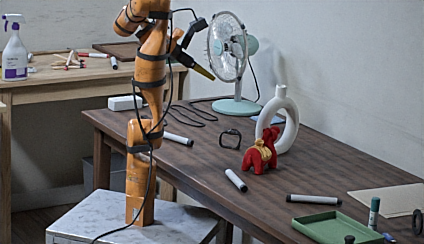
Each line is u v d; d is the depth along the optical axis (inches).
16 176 187.38
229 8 166.83
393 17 134.73
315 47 149.30
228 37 150.23
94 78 169.28
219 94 172.00
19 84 162.08
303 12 150.76
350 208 120.15
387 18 135.74
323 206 120.24
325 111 148.94
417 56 131.74
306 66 151.56
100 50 184.70
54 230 123.61
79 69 171.65
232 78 168.25
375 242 109.15
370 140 141.29
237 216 122.61
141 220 126.48
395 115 136.49
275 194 123.08
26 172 188.30
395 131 136.81
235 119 152.23
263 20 159.34
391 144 137.75
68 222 126.33
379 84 138.52
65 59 172.94
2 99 162.24
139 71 121.09
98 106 192.89
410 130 134.33
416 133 133.43
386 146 138.64
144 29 130.36
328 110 148.33
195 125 147.31
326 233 111.95
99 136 150.03
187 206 134.31
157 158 133.35
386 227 115.08
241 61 154.65
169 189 185.03
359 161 137.14
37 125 186.92
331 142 144.47
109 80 172.54
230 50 150.11
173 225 127.81
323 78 148.52
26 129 185.90
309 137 146.06
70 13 184.34
